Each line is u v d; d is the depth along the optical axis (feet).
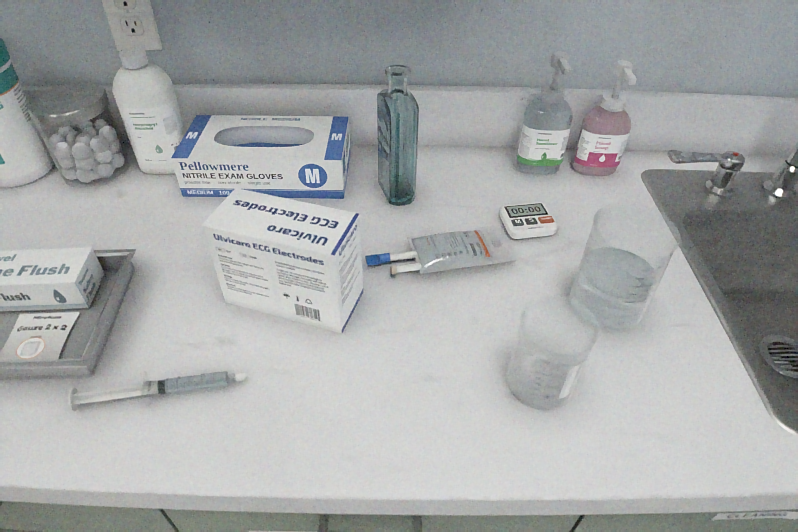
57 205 2.536
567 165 2.830
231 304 2.089
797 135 2.862
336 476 1.596
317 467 1.615
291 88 2.720
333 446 1.666
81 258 2.038
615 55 2.668
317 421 1.728
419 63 2.712
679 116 2.800
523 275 2.225
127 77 2.367
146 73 2.386
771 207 2.586
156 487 1.558
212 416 1.734
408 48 2.659
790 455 1.645
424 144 2.938
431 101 2.762
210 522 1.907
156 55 2.681
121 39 2.602
